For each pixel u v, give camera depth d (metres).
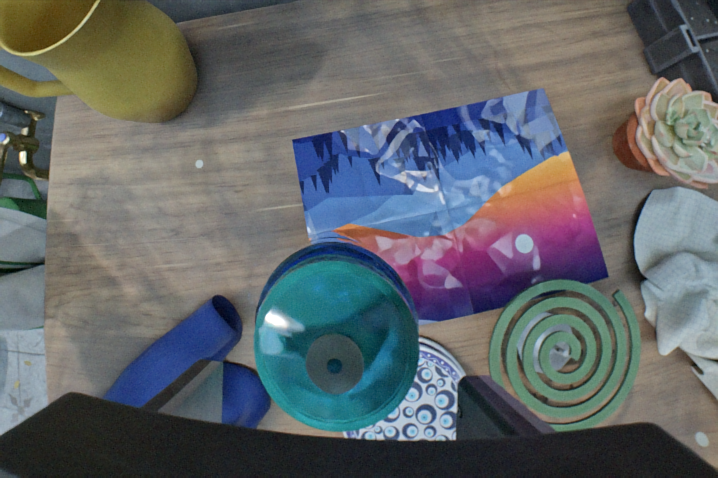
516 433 0.058
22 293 0.309
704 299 0.205
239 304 0.300
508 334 0.259
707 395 0.208
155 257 0.325
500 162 0.308
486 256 0.283
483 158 0.312
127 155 0.365
